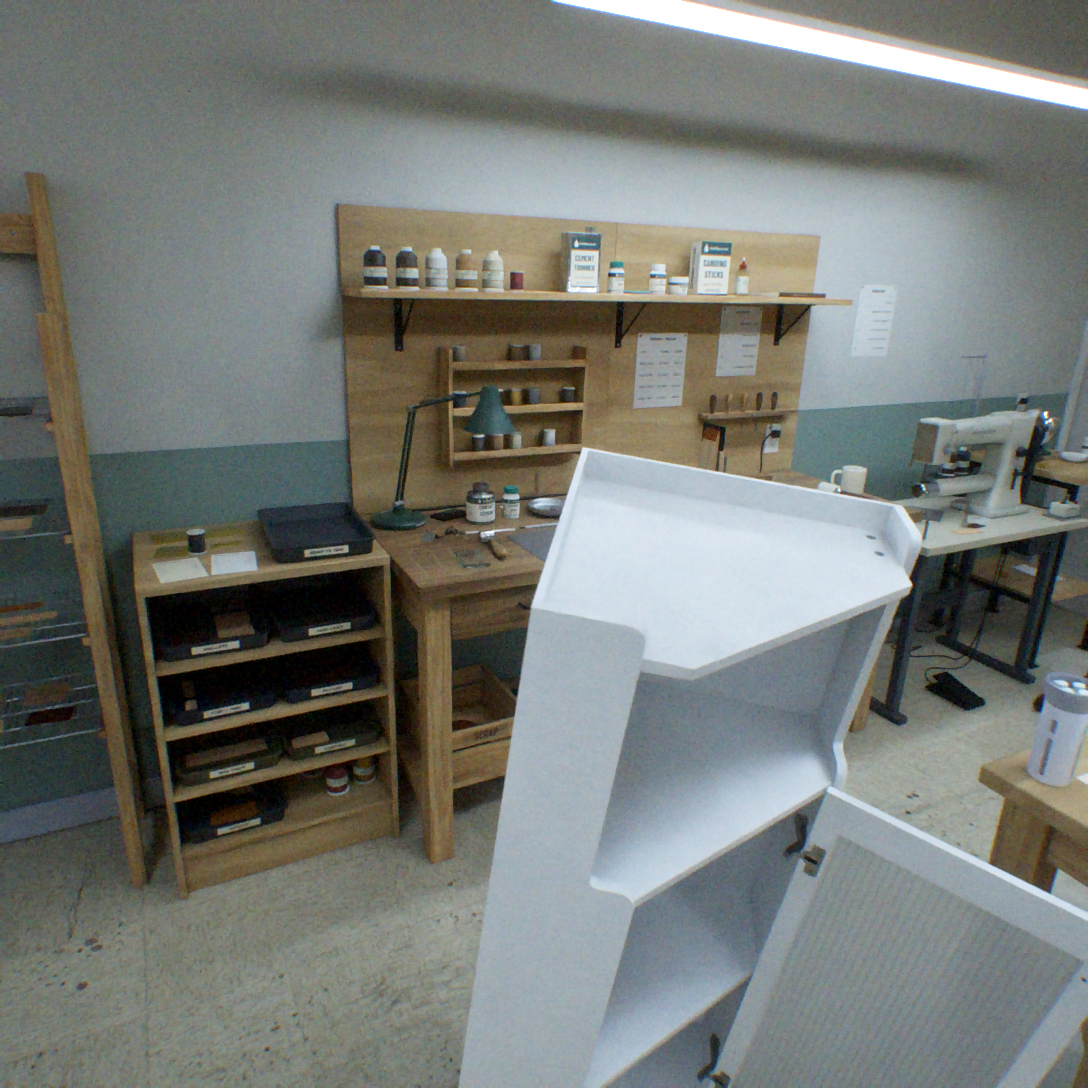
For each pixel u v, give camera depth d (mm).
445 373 2400
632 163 2546
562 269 2437
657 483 1168
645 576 929
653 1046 1209
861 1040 1257
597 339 2657
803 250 2936
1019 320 3642
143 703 2355
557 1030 1027
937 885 1097
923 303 3329
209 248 2078
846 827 1146
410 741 2490
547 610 752
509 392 2533
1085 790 1182
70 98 1857
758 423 3089
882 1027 1227
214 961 1921
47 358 1688
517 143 2360
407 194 2262
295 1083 1640
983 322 3535
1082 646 3750
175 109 1955
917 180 3111
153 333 2078
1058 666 3563
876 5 2784
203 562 1979
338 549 2031
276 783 2303
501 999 1016
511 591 2087
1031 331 3705
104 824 2377
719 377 2936
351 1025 1769
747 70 2632
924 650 3680
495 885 927
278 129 2068
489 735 2337
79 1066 1661
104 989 1838
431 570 2029
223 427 2226
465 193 2335
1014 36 3115
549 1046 1044
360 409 2366
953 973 1130
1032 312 3667
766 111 2711
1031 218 3473
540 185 2430
